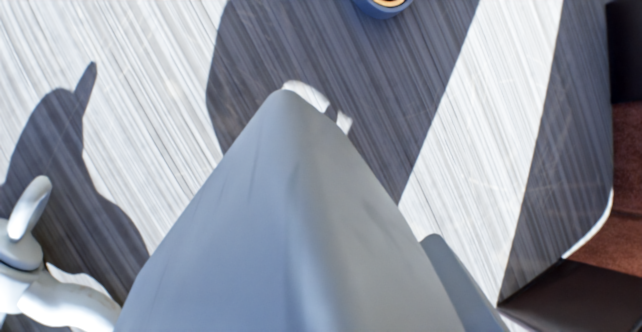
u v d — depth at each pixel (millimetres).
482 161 144
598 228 173
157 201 106
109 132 101
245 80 113
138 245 105
